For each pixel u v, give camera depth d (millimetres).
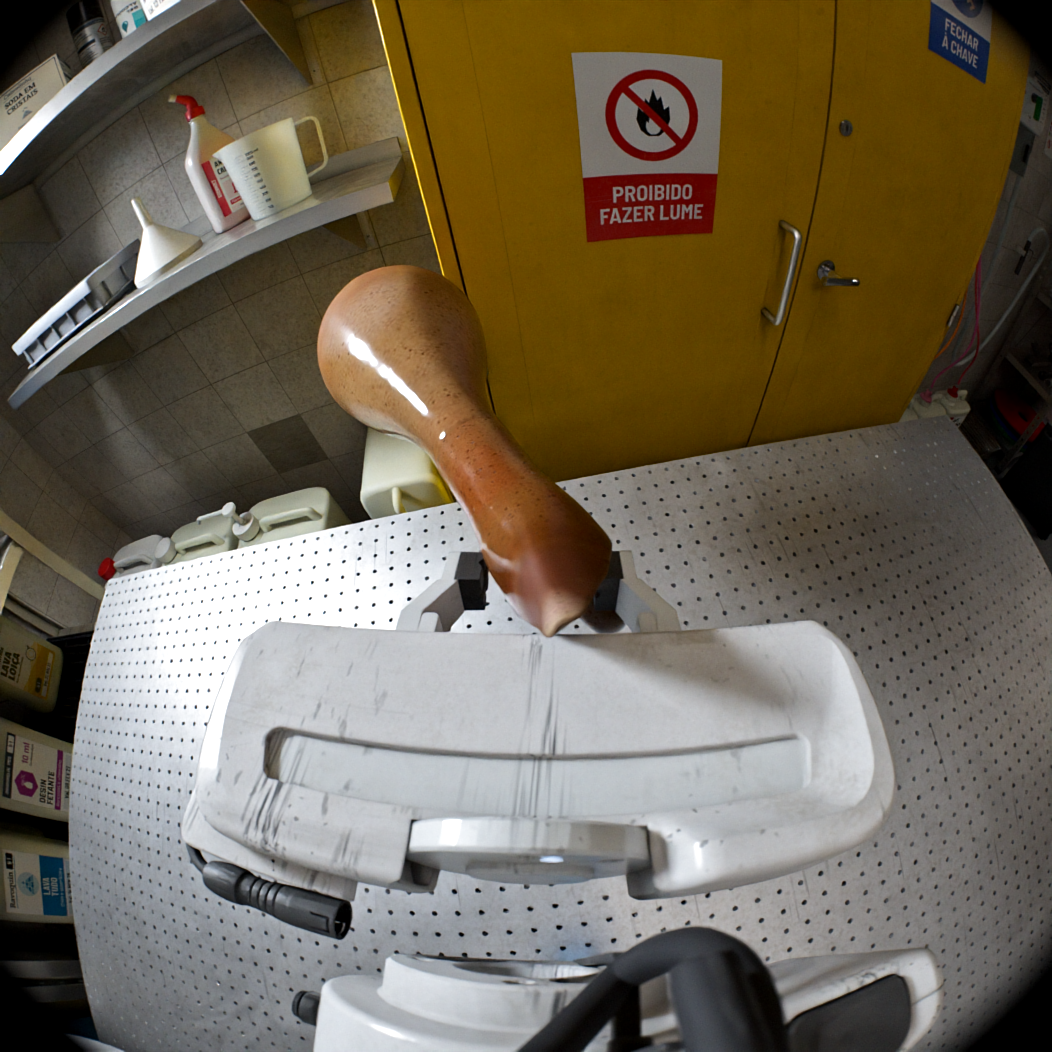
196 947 266
